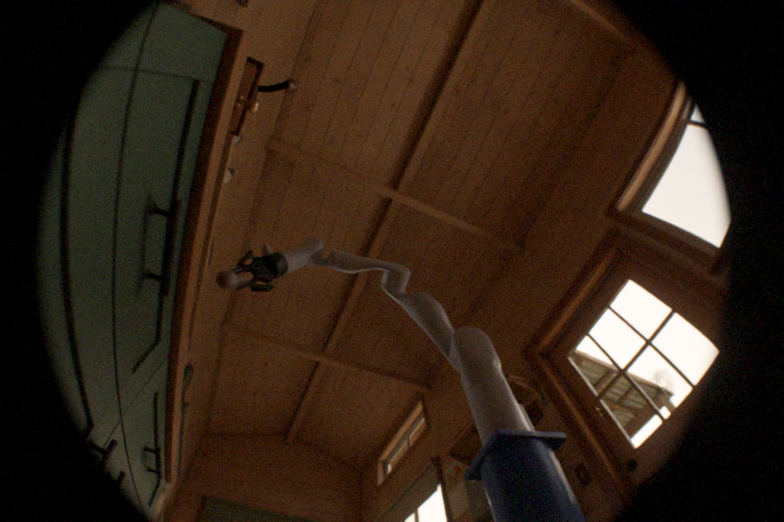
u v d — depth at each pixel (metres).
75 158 0.190
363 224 2.977
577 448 1.520
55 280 0.214
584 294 1.930
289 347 3.037
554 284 2.172
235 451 3.794
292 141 2.395
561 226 2.304
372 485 3.788
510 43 2.320
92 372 0.295
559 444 0.478
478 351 0.685
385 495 3.356
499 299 2.754
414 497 2.743
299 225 2.777
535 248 2.521
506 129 2.535
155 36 0.217
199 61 0.302
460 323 3.182
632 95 1.936
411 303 0.927
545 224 2.499
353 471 4.243
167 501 2.427
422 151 2.622
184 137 0.348
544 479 0.398
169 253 0.363
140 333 0.411
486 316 2.852
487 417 0.541
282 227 2.736
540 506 0.366
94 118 0.194
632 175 1.768
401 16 2.155
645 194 1.756
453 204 2.834
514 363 2.274
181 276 0.470
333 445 4.227
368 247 3.132
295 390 3.902
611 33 1.934
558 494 0.377
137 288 0.367
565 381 1.894
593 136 2.246
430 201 2.875
